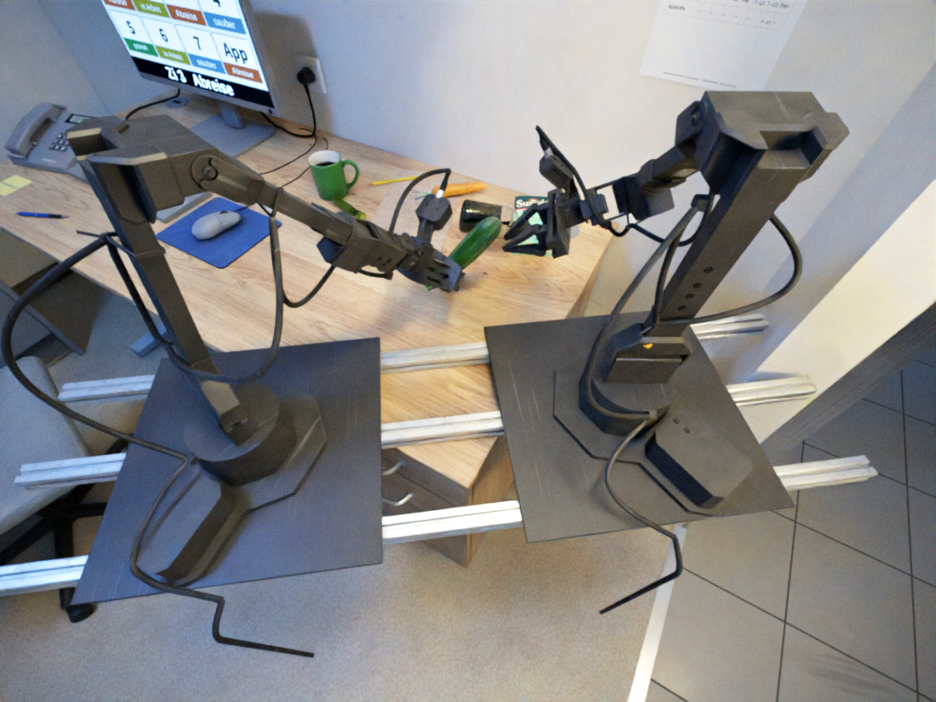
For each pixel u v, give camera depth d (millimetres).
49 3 1570
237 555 562
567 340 778
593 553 1283
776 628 1168
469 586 1230
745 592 1220
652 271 1099
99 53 1632
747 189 351
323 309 875
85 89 1811
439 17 925
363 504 601
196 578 539
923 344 616
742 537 1309
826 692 1086
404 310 873
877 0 612
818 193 807
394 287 913
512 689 1090
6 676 1108
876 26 629
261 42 1009
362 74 1120
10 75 1609
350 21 1034
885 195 593
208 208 1078
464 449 690
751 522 1336
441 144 1149
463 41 935
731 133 328
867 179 678
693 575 1247
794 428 839
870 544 1297
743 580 1239
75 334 1799
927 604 1202
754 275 975
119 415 1567
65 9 1548
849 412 1569
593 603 1204
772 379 787
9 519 910
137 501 604
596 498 605
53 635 1161
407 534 583
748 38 705
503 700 1077
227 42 1034
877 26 629
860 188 690
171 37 1107
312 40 1124
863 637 1155
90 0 1447
